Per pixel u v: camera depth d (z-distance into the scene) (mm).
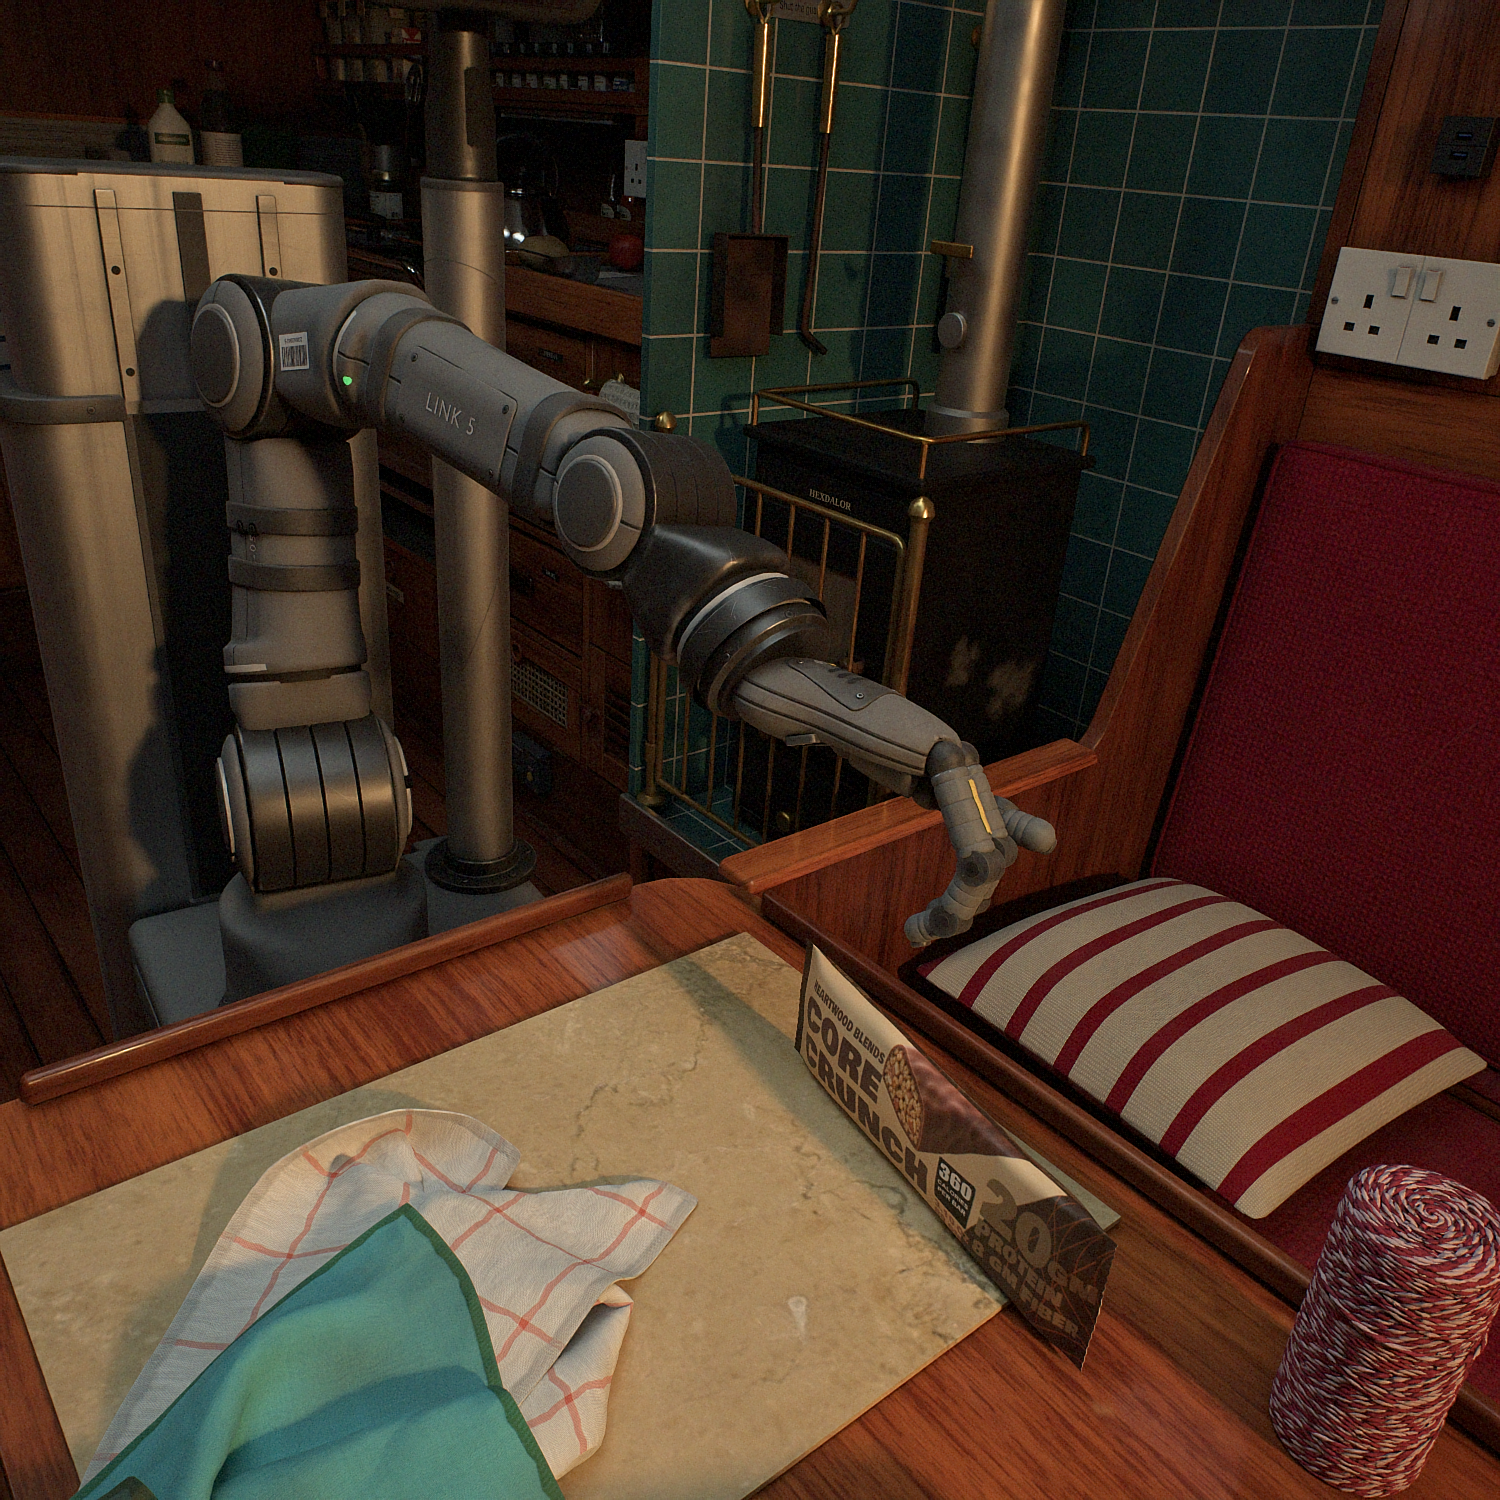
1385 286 1060
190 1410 378
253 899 780
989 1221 457
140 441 807
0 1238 452
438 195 788
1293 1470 410
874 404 1380
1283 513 1138
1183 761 1251
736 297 1194
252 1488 357
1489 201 1011
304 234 817
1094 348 1421
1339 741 1115
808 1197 497
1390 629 1069
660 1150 514
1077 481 1189
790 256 1232
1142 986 976
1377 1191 388
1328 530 1105
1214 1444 417
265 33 2972
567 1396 392
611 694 1962
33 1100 511
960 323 1150
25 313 755
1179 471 1374
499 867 1004
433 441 606
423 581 2400
